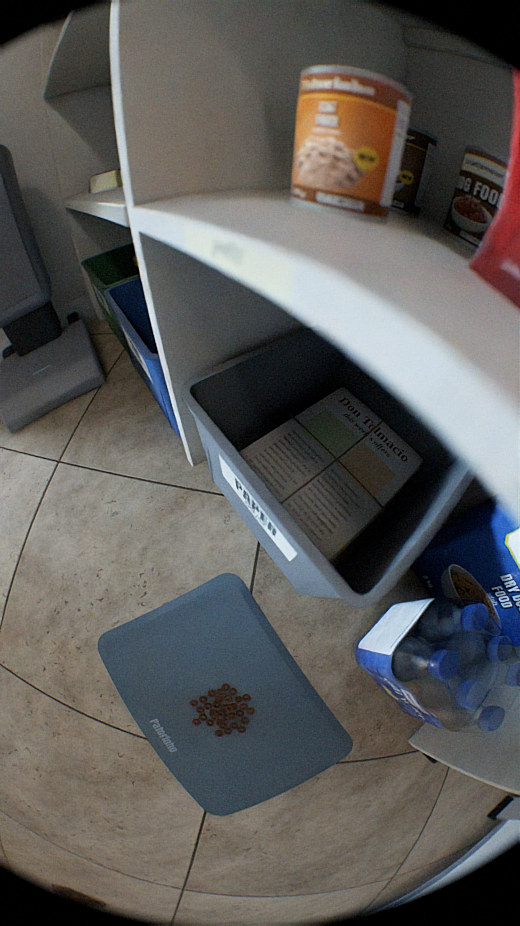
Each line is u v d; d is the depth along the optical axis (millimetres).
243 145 151
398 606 352
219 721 303
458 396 57
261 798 221
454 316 66
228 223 104
